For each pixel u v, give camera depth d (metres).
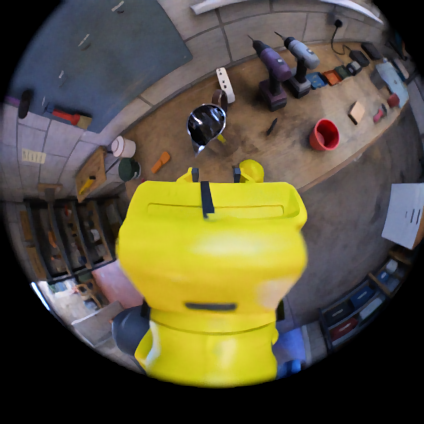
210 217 0.106
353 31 0.270
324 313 0.651
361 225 0.904
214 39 0.398
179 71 0.499
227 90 0.464
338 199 1.067
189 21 0.291
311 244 1.089
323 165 0.433
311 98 0.466
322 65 0.454
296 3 0.225
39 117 0.202
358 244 0.866
